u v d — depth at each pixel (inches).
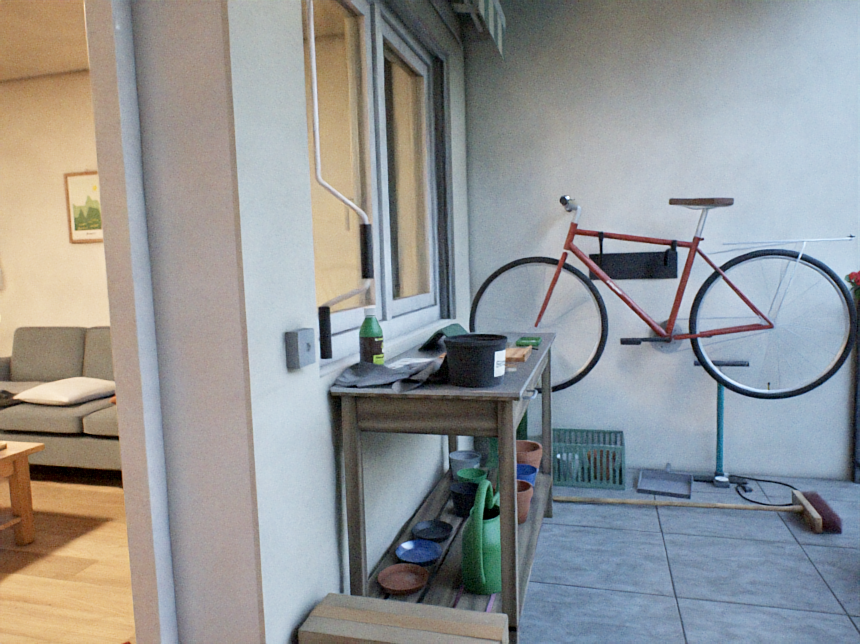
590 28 125.14
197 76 49.83
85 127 159.67
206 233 51.07
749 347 123.29
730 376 124.77
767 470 124.71
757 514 106.81
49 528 110.33
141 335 51.71
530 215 132.04
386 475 83.67
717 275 111.68
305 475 60.87
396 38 100.84
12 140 166.26
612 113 125.66
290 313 58.10
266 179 54.05
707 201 109.51
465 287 132.75
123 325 51.57
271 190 54.86
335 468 67.71
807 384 109.76
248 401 51.62
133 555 53.74
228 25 48.66
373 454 78.96
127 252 50.74
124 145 49.97
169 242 52.10
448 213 121.80
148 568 53.44
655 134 123.92
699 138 121.88
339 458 68.76
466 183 134.26
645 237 114.55
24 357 157.22
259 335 52.82
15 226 168.92
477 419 62.46
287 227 57.63
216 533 53.81
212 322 51.77
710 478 122.90
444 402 63.21
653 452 130.25
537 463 100.88
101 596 86.67
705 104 120.99
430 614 58.77
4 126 166.50
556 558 93.54
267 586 53.88
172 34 50.05
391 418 64.94
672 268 125.39
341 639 55.90
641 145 124.82
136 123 51.28
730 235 122.16
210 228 50.92
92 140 159.50
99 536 106.32
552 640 73.47
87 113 159.08
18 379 158.34
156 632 53.92
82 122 159.76
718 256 123.12
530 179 131.28
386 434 83.75
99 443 124.85
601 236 115.15
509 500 62.02
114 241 50.97
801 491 116.43
